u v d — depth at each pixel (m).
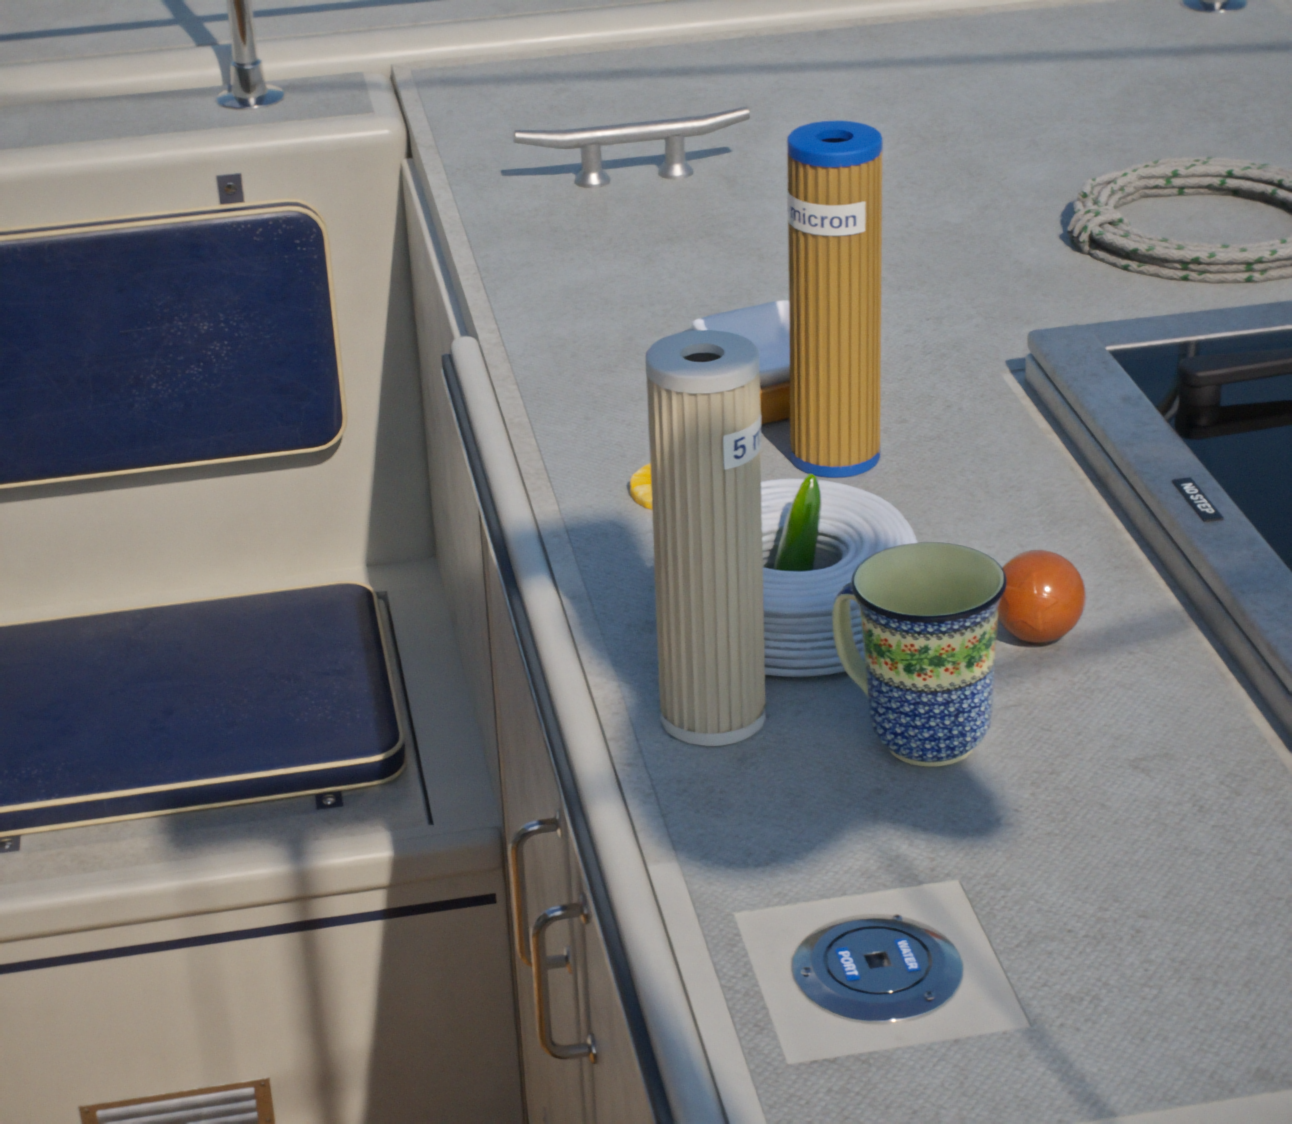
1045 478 1.863
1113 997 1.357
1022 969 1.380
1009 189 2.351
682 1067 1.325
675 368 1.466
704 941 1.414
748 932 1.419
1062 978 1.372
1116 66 2.632
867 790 1.531
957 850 1.475
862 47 2.715
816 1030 1.345
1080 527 1.798
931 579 1.557
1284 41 2.679
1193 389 1.860
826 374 1.837
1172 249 2.152
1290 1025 1.332
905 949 1.390
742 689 1.564
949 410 1.965
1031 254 2.219
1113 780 1.530
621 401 2.001
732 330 2.019
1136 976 1.371
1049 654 1.655
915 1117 1.283
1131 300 2.128
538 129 2.537
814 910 1.434
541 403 2.003
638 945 1.416
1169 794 1.515
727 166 2.430
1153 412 1.855
